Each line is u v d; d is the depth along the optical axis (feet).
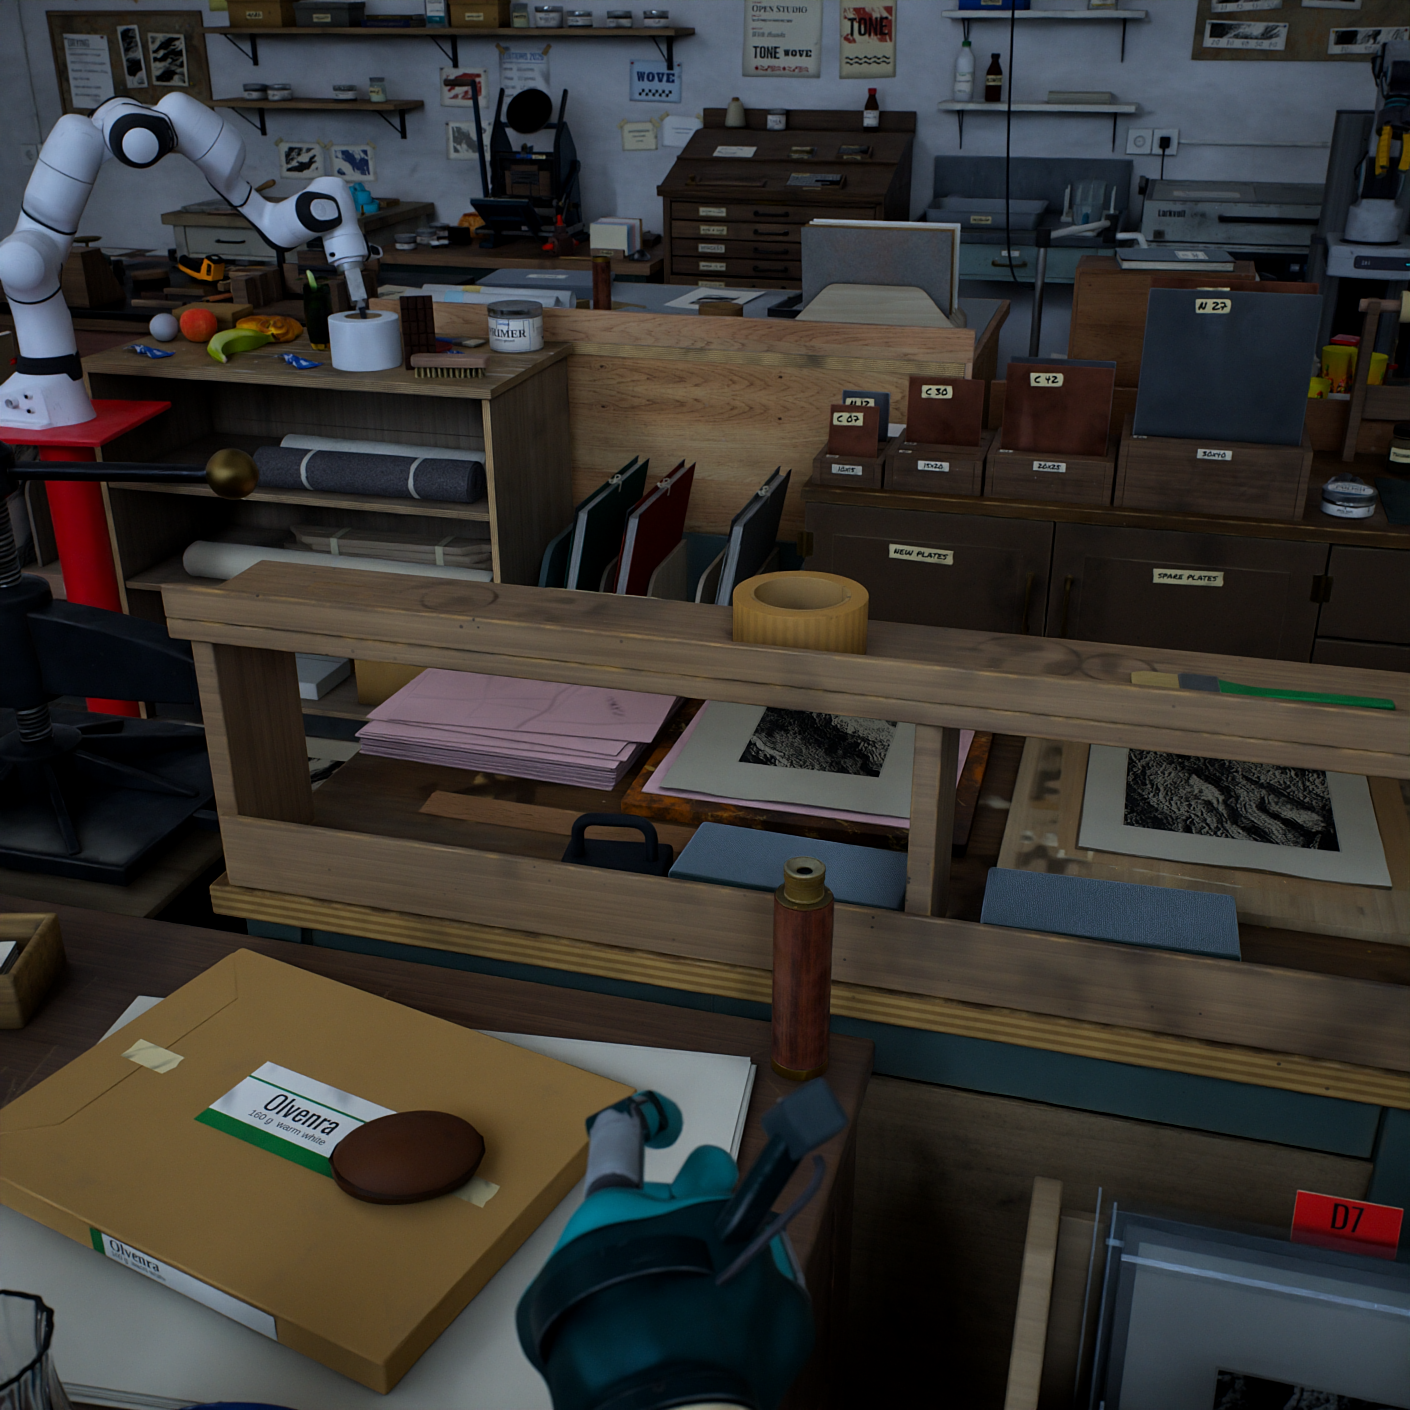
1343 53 17.525
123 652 5.544
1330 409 10.934
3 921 4.373
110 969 4.416
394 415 12.782
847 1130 3.791
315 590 4.647
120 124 10.055
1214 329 9.393
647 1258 1.590
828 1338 4.236
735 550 10.903
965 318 12.085
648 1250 1.597
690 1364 1.534
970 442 10.258
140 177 22.301
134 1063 3.848
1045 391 9.815
